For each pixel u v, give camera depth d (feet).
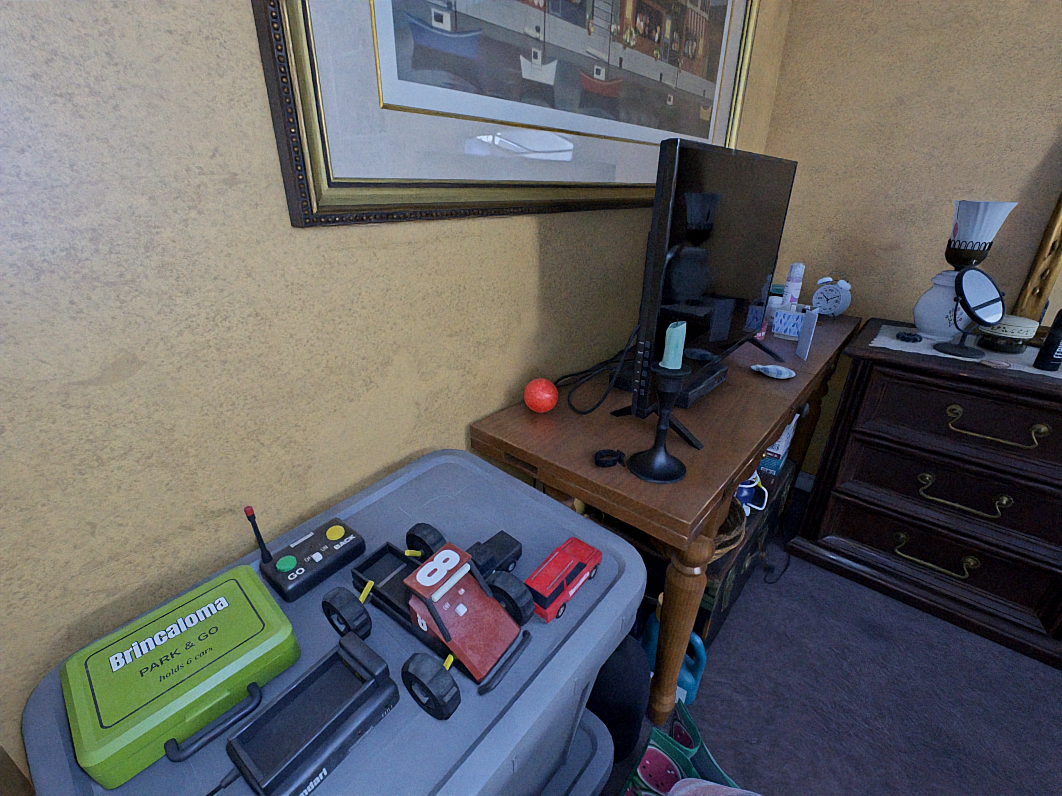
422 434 2.808
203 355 1.818
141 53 1.451
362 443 2.499
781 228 3.979
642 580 1.925
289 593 1.791
